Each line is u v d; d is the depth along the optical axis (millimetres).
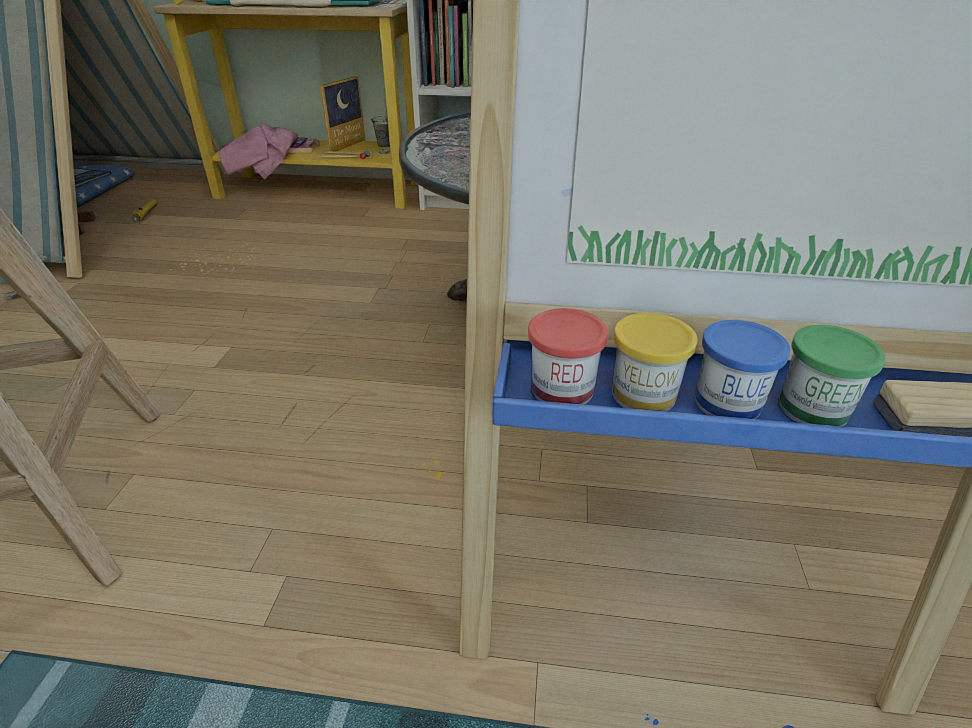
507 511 1024
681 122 539
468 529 732
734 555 952
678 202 565
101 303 1599
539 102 550
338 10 1788
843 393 512
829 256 565
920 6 485
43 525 999
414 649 826
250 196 2249
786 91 520
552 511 1024
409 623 858
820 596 892
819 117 524
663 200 566
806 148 534
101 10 1889
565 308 573
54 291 968
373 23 2043
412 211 2128
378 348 1426
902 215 544
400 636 842
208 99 2331
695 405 569
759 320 594
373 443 1160
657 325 552
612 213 576
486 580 758
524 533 986
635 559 946
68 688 778
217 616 866
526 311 621
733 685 787
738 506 1033
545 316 564
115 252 1855
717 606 879
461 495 1053
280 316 1545
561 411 535
